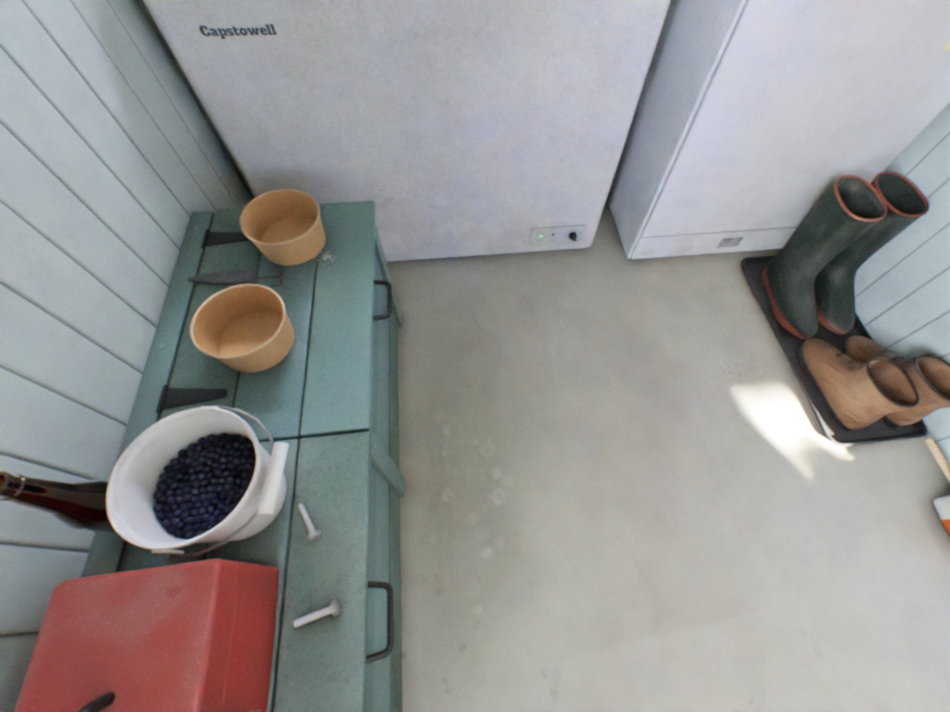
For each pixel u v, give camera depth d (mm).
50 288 604
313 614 587
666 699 932
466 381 1280
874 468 1195
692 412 1257
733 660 970
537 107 1036
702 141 1103
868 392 1125
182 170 935
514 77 968
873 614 1023
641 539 1086
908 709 938
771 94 1012
